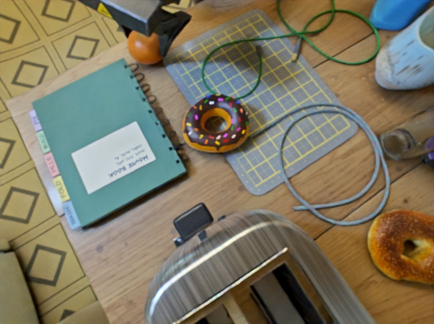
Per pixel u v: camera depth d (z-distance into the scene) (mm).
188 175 403
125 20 266
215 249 197
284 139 415
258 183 398
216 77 443
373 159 409
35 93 439
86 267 370
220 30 467
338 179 401
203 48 457
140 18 253
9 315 917
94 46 1337
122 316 354
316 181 401
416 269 348
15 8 1387
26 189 1152
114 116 407
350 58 455
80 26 1369
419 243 364
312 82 440
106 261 372
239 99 433
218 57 452
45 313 1029
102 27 1367
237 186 399
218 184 400
